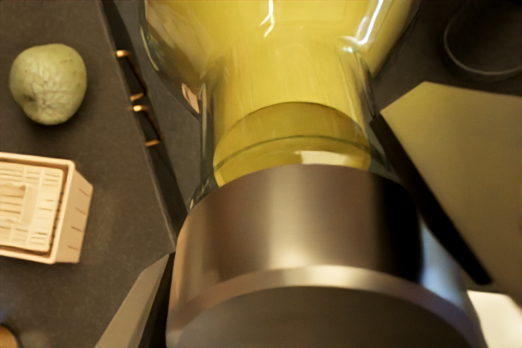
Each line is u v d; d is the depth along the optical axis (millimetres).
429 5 1451
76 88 655
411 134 55
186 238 64
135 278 640
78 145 702
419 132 54
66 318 657
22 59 651
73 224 626
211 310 53
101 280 653
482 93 51
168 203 997
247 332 54
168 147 1602
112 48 718
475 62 1306
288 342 54
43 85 638
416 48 1438
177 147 1593
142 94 969
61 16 754
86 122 706
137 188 663
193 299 54
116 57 721
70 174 587
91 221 673
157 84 1658
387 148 59
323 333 51
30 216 585
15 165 612
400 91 1428
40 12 767
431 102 59
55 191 588
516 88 1346
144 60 1690
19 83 648
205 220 61
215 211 60
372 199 54
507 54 1235
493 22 1171
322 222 51
